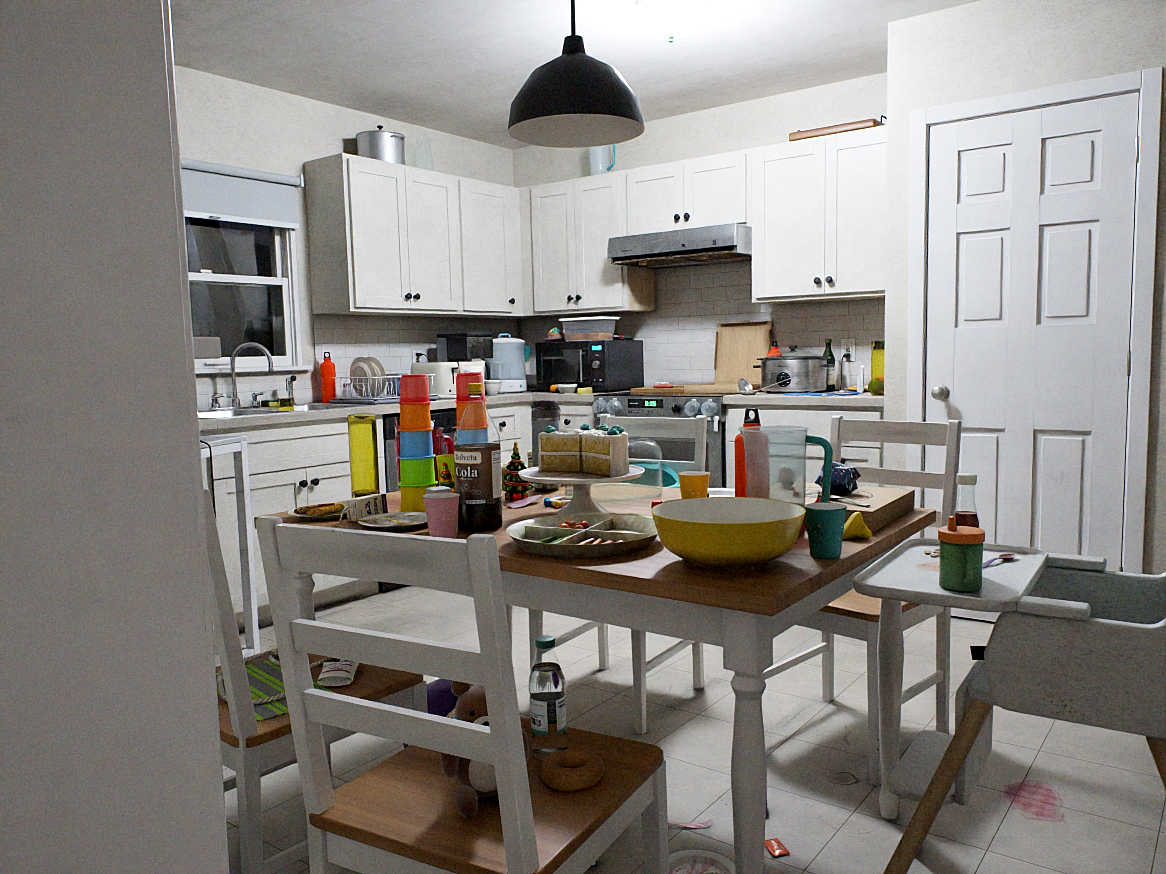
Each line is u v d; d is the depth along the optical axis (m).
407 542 1.143
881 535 1.831
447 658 1.154
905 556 1.778
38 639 0.449
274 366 4.476
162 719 0.503
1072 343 3.359
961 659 3.229
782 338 4.747
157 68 0.485
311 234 4.516
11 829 0.443
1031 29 3.340
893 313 3.745
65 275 0.452
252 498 3.664
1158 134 3.123
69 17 0.449
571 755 1.452
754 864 1.525
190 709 0.516
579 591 1.707
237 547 3.619
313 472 3.888
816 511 1.629
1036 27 3.329
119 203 0.472
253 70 4.048
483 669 1.119
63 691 0.460
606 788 1.399
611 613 1.666
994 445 3.561
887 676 2.111
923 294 3.651
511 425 4.929
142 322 0.485
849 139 4.120
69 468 0.458
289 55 3.861
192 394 0.516
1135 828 2.085
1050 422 3.429
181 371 0.503
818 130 4.211
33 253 0.440
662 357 5.205
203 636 0.521
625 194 4.903
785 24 3.636
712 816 2.186
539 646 1.488
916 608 2.436
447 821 1.318
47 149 0.443
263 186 4.296
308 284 4.548
